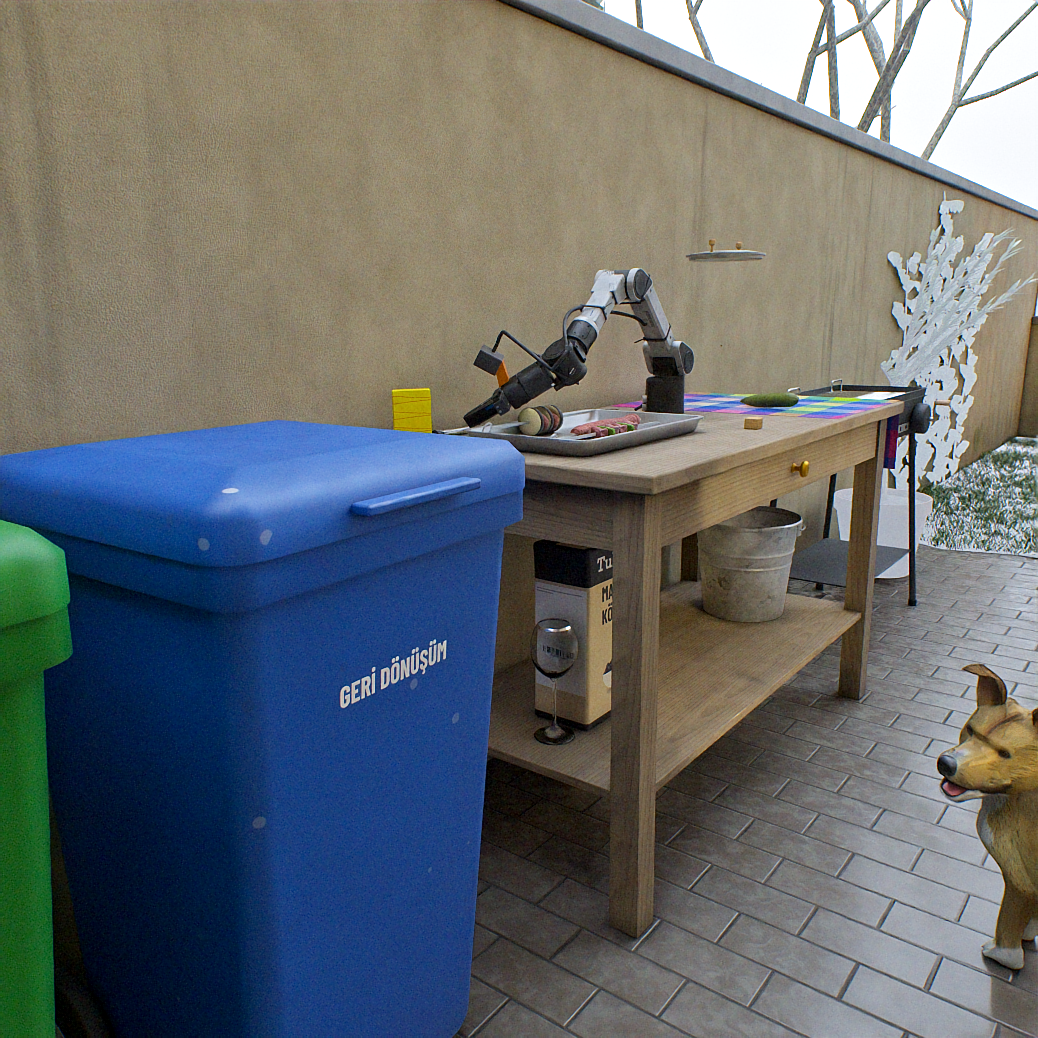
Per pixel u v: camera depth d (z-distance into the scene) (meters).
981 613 3.131
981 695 1.445
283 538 0.821
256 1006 0.965
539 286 2.046
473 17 1.768
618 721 1.461
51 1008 0.775
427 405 1.660
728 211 2.749
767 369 3.148
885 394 3.039
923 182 4.326
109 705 0.984
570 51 2.026
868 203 3.749
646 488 1.313
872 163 3.720
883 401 2.302
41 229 1.186
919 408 2.962
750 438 1.677
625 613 1.413
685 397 2.495
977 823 1.448
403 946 1.144
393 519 0.938
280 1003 0.976
